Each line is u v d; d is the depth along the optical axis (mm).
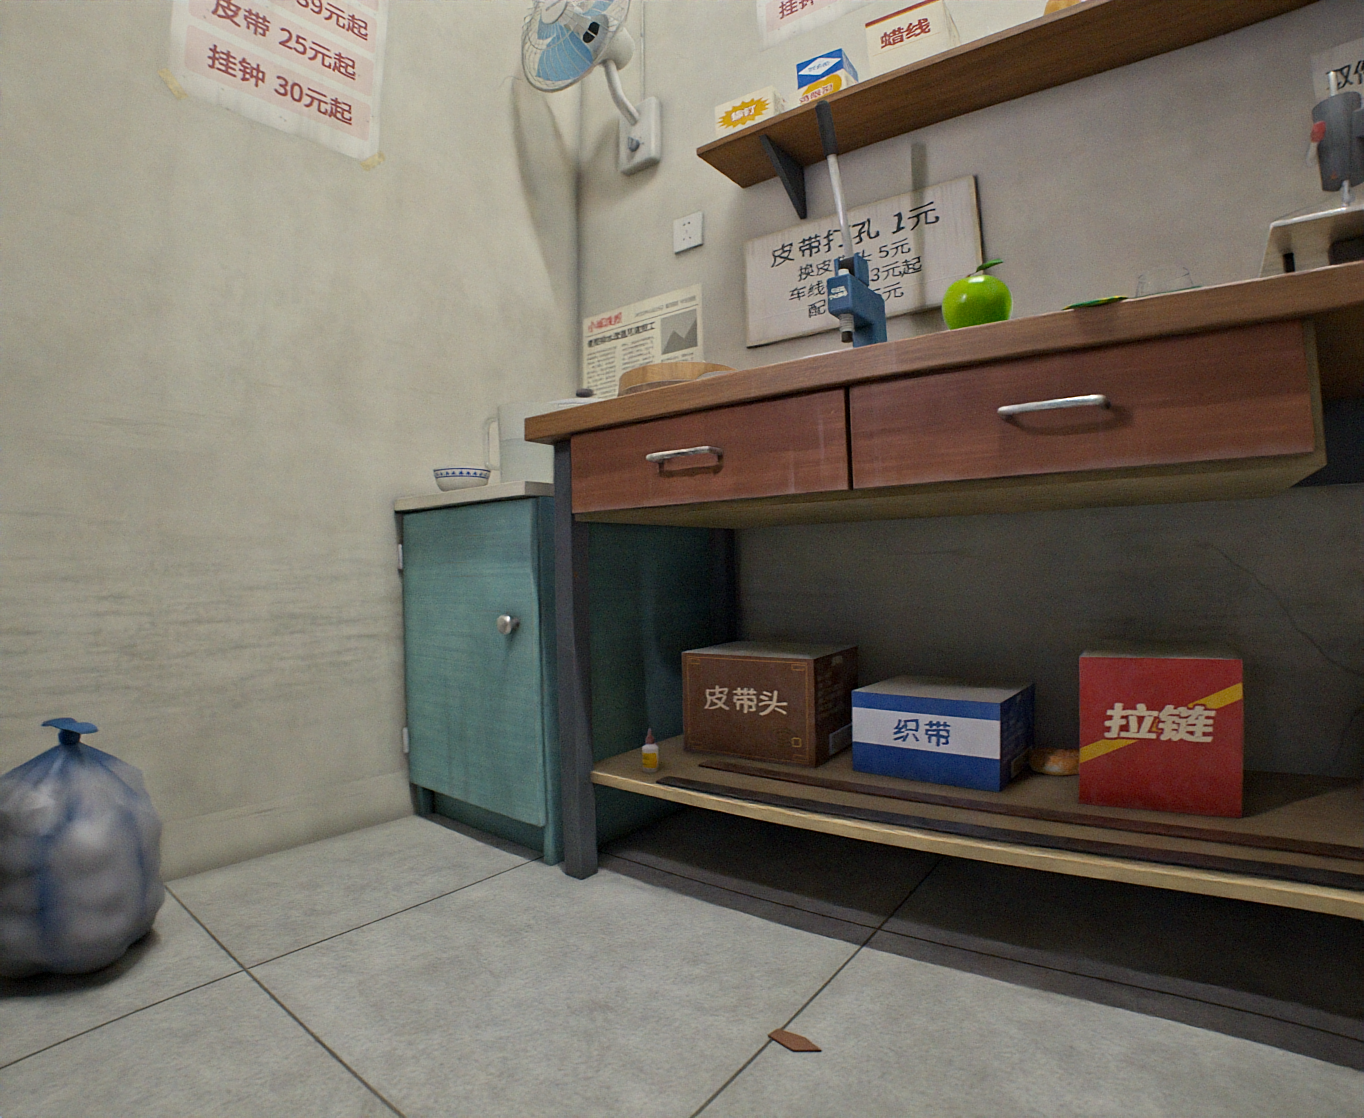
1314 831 722
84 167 985
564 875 1148
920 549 1327
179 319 1105
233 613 1168
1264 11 954
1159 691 844
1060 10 1000
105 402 1013
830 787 1035
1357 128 701
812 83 1315
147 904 813
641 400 1017
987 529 1253
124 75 1027
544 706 1199
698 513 1030
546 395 1795
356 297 1380
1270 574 982
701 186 1654
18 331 920
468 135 1610
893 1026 714
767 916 993
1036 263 1202
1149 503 1009
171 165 1089
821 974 830
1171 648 921
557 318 1834
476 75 1628
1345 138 706
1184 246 1056
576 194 1903
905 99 1233
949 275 1281
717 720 1250
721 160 1453
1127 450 657
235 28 1167
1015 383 724
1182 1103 559
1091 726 890
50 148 949
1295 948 775
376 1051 673
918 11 1168
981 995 758
